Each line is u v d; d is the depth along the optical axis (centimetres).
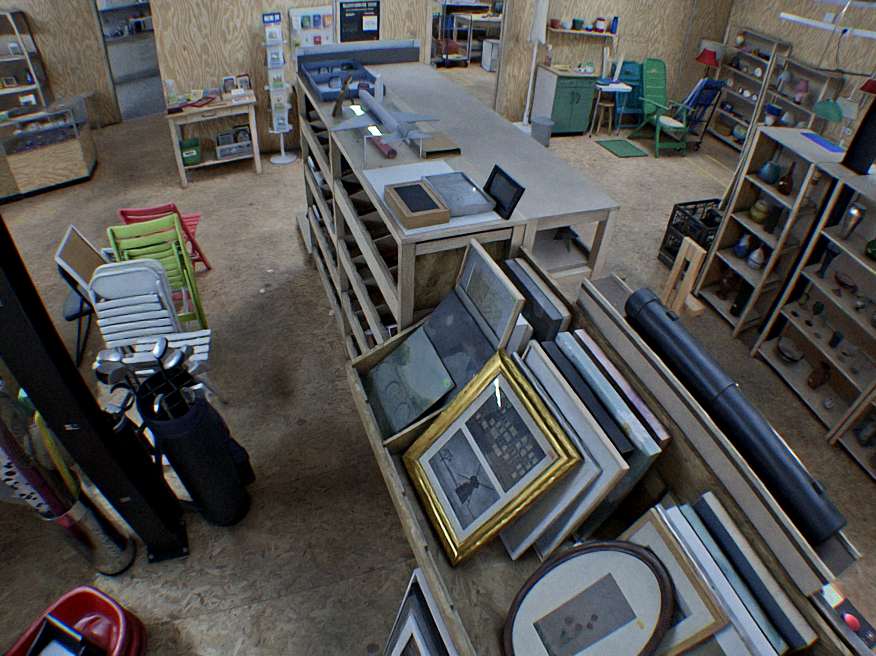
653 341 120.3
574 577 104.6
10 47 502.1
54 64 537.9
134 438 185.5
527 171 186.7
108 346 249.6
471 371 145.9
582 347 136.0
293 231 419.8
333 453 263.6
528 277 155.8
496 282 141.1
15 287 119.6
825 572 74.4
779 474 87.2
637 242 438.7
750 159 296.6
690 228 399.3
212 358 308.1
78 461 154.9
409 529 127.8
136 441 187.1
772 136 273.4
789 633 77.0
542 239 201.5
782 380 317.7
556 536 123.8
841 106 367.1
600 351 133.0
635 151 607.2
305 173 324.9
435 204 154.0
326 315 343.8
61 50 531.1
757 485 90.6
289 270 379.2
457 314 156.4
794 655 80.4
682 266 155.4
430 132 203.6
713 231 392.8
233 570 210.2
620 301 134.3
